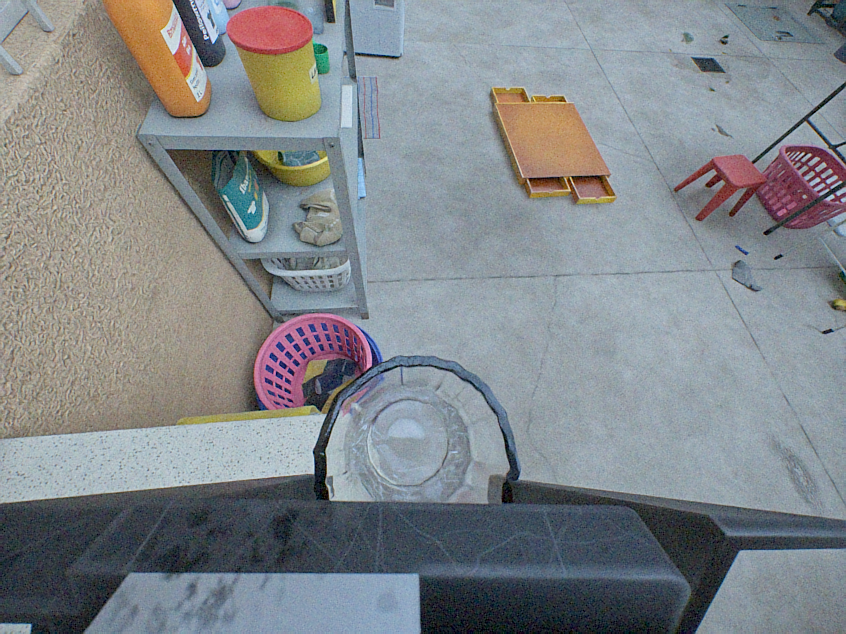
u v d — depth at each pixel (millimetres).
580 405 1417
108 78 626
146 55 589
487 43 2653
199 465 417
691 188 2089
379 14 2199
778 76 2807
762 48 3009
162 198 764
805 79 2823
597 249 1806
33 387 469
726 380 1525
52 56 520
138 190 690
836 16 3273
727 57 2880
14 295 451
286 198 1126
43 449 411
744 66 2835
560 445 1338
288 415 629
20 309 457
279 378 1215
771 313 1713
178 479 409
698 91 2598
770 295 1765
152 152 698
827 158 1976
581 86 2493
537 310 1606
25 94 477
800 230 2003
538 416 1382
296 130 708
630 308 1655
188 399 827
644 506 51
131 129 678
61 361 511
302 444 438
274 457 428
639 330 1604
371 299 1557
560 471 1295
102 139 606
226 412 1013
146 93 727
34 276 478
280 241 1047
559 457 1317
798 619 1148
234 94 743
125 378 633
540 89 2431
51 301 500
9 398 439
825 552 1247
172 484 406
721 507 51
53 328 501
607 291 1689
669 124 2372
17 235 458
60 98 529
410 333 1498
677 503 54
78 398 536
